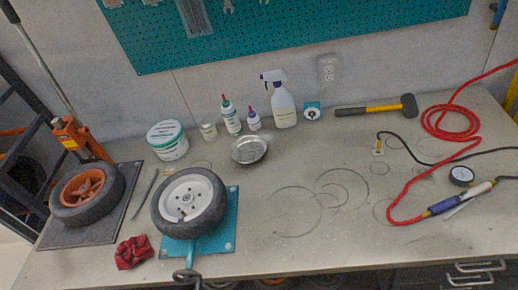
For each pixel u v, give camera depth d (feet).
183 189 3.396
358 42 3.770
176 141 4.178
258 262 3.089
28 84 4.215
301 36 3.648
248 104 4.457
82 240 3.659
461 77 4.119
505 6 3.335
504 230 2.821
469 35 3.699
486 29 3.645
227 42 3.705
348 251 2.982
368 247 2.969
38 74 4.102
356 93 4.313
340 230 3.145
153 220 3.105
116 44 3.795
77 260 3.536
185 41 3.696
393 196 3.284
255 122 4.306
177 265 3.243
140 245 3.425
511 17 3.543
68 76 4.123
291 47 3.753
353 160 3.719
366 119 4.142
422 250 2.848
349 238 3.068
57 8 3.484
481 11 3.495
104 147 4.884
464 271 2.912
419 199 3.200
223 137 4.474
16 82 4.049
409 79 4.145
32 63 3.984
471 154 3.408
